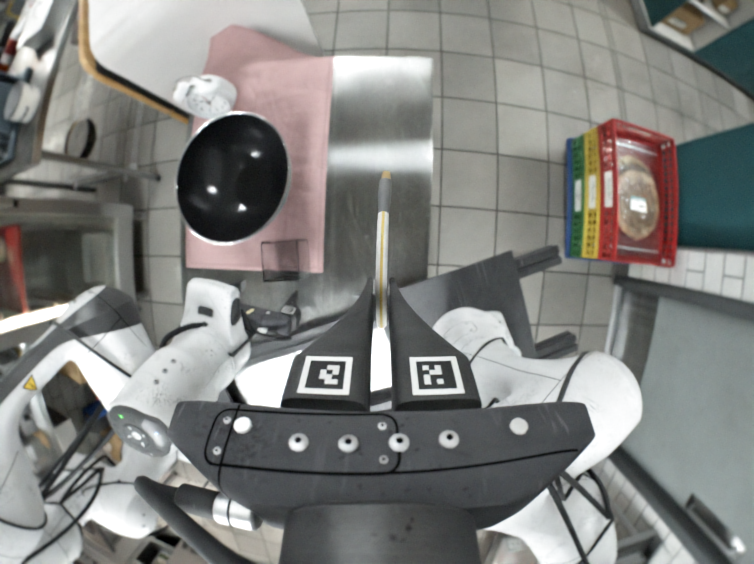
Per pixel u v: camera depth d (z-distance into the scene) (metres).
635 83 1.253
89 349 0.213
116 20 0.371
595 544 0.200
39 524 0.116
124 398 0.197
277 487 0.065
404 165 0.592
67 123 1.508
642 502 0.894
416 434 0.079
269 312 0.410
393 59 0.557
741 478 0.460
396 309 0.142
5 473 0.104
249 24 0.589
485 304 0.575
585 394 0.217
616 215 0.953
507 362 0.330
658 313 1.137
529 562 1.448
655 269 1.111
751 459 0.448
